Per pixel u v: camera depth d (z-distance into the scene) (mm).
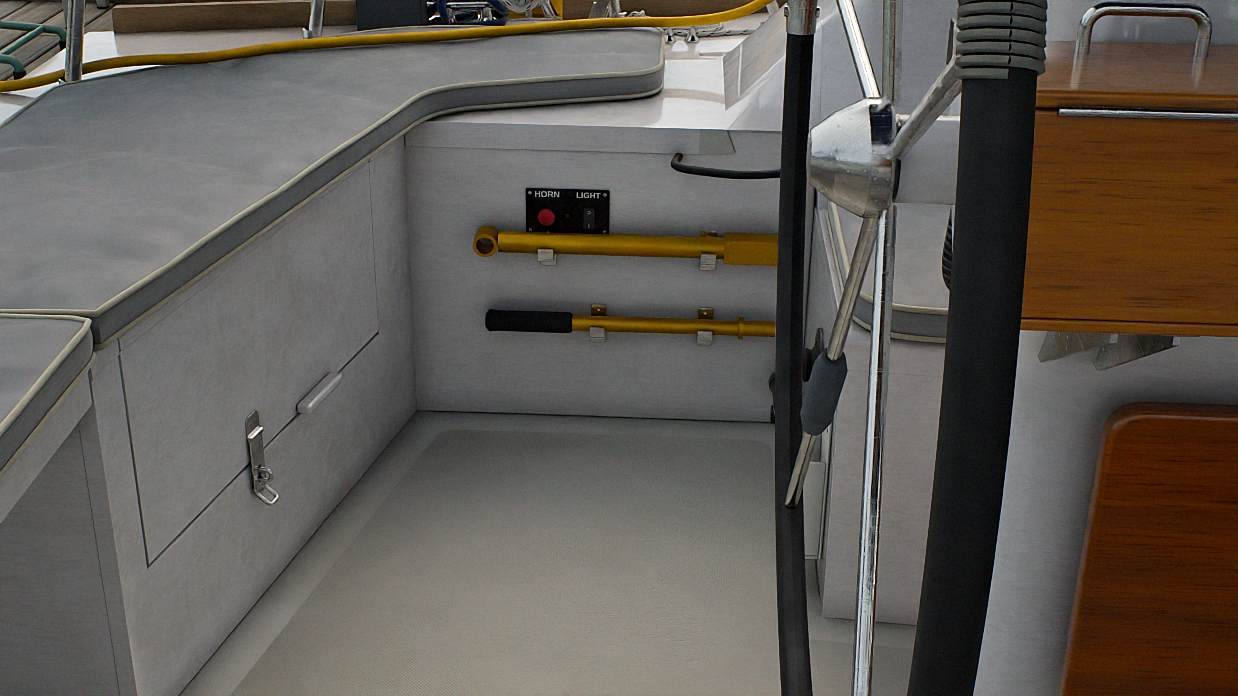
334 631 2014
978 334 628
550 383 2537
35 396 1439
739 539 2227
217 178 1937
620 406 2549
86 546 1694
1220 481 1105
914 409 1936
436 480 2366
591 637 2010
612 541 2218
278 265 2005
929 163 1149
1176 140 833
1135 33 935
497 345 2512
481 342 2511
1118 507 1118
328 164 2058
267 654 1968
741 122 2345
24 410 1416
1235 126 828
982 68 611
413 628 2022
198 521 1883
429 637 2005
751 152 2353
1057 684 1244
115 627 1739
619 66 2463
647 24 2669
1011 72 611
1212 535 1124
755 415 2544
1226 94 824
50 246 1752
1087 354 1058
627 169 2374
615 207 2401
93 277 1658
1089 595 1151
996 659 1237
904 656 1982
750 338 2485
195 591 1897
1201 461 1099
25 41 4442
